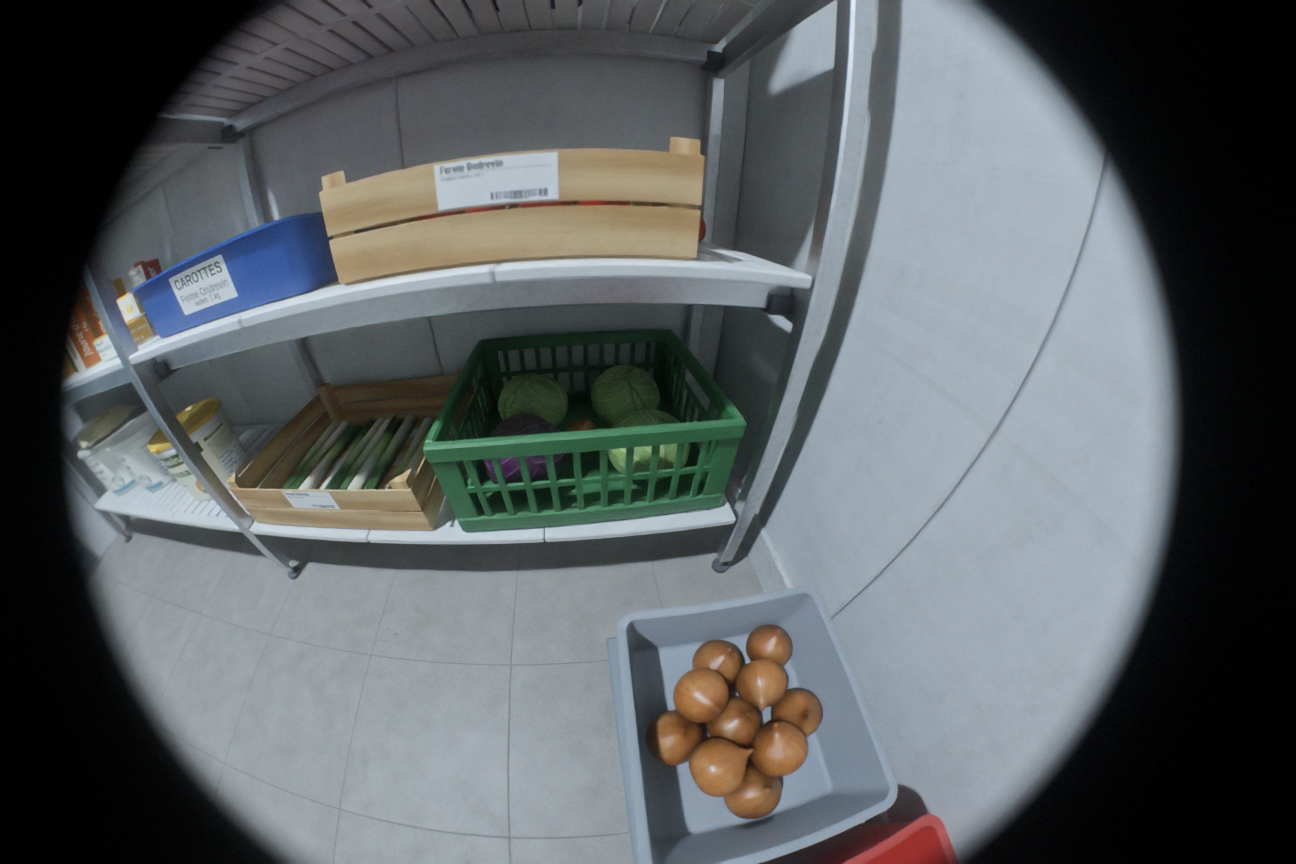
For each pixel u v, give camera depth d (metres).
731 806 0.239
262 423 0.779
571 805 0.320
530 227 0.285
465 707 0.432
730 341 0.786
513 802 0.314
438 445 0.406
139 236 0.329
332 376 0.744
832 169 0.253
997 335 0.192
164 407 0.282
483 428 0.692
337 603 0.546
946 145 0.184
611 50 0.376
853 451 0.406
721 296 0.371
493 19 0.290
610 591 0.646
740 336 0.731
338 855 0.172
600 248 0.304
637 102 0.494
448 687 0.456
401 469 0.598
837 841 0.167
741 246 0.668
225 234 0.448
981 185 0.167
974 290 0.207
